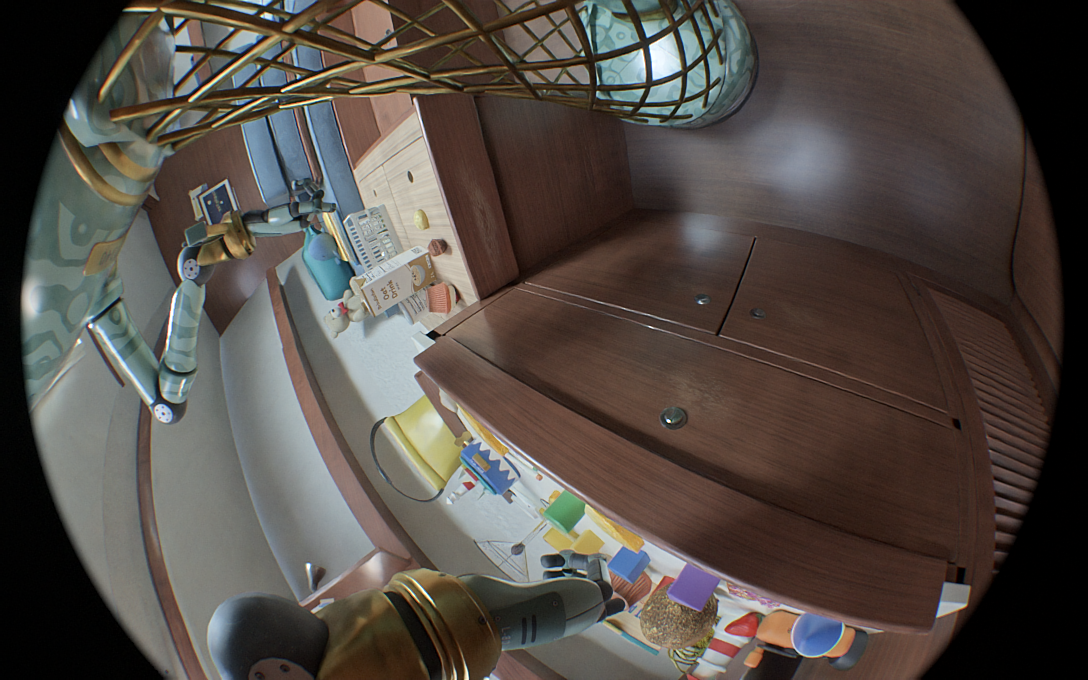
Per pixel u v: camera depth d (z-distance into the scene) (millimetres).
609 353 331
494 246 497
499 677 309
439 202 509
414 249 675
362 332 1172
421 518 728
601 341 351
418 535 691
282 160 650
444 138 370
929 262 253
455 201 418
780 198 516
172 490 290
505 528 712
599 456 214
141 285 519
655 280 445
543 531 692
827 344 242
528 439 242
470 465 419
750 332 299
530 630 86
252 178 1174
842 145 331
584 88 268
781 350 262
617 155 709
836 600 57
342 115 698
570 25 569
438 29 559
